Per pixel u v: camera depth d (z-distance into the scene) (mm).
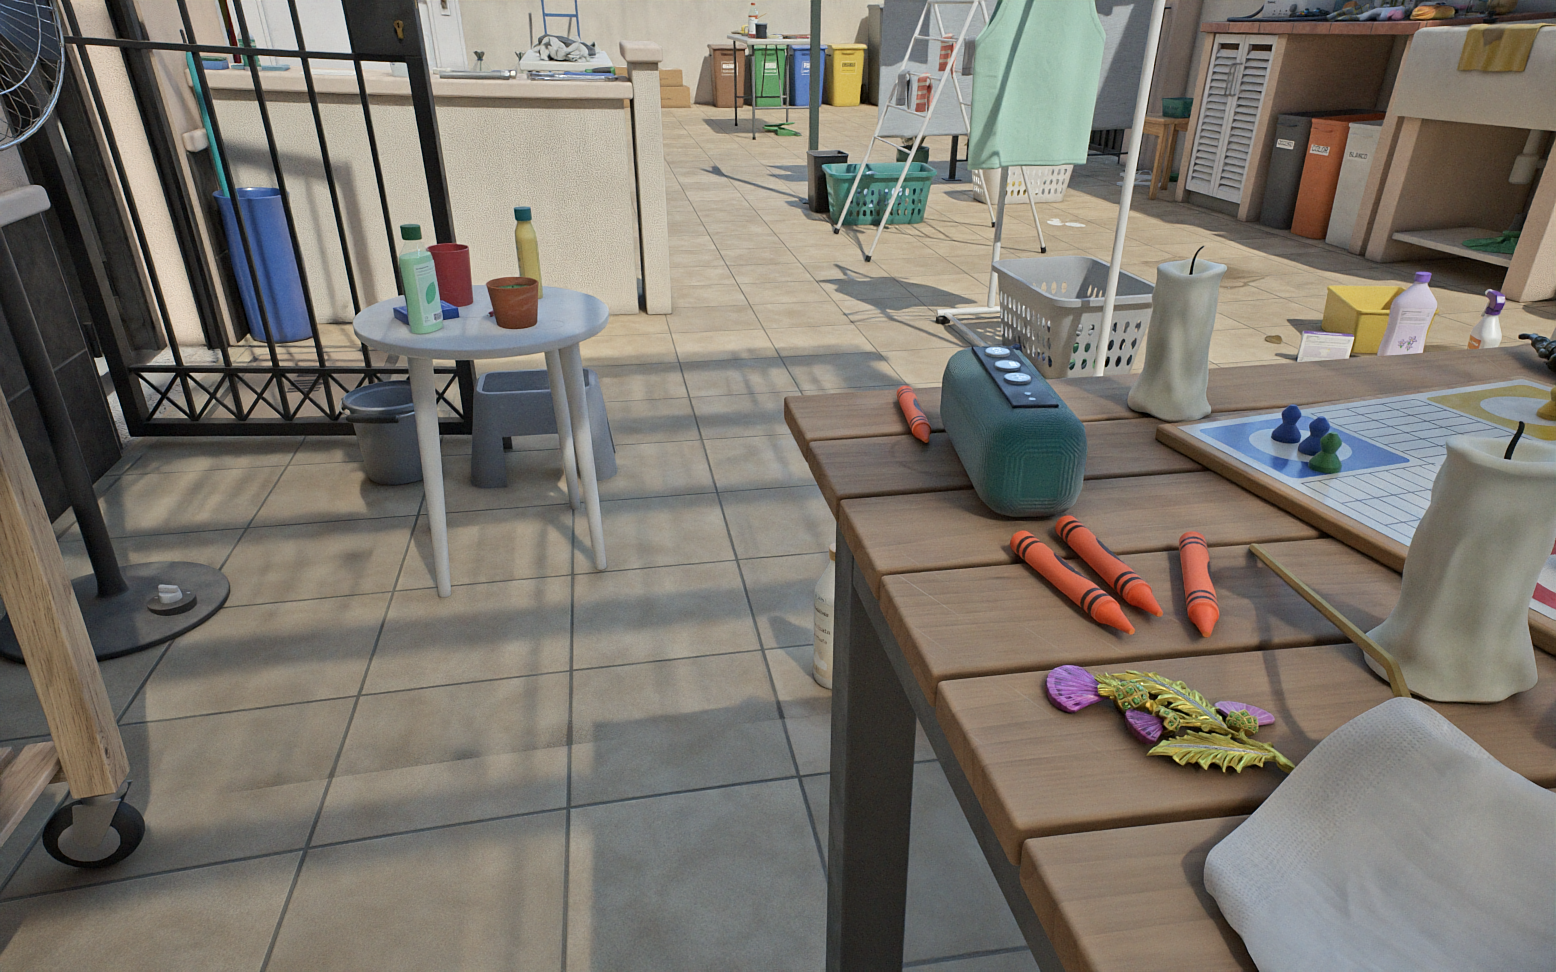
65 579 1239
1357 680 493
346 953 1251
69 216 2389
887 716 840
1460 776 389
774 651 1801
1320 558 599
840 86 11272
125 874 1372
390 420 2305
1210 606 525
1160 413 792
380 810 1458
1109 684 470
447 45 3646
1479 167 4339
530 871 1354
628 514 2287
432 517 1903
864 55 11622
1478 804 390
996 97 3189
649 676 1733
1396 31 4303
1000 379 664
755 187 6435
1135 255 4664
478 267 3618
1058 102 3240
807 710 1651
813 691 1696
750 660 1776
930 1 4747
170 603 1885
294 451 2598
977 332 3592
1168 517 644
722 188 6390
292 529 2219
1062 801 415
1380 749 398
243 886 1346
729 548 2144
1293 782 405
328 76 3287
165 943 1275
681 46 11238
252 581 2024
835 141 8563
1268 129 5119
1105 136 6782
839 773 884
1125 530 628
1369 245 4482
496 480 2406
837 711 872
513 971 1222
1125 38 6144
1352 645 519
